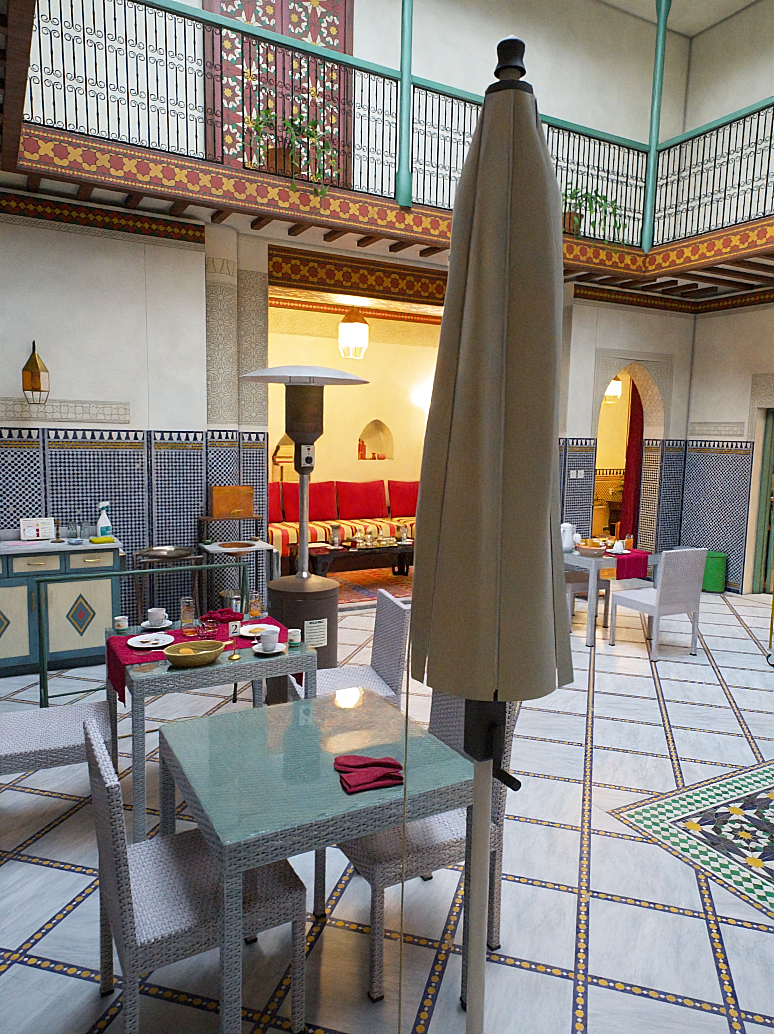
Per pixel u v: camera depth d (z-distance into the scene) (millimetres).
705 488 8507
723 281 7647
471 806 2167
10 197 5063
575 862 3010
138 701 2919
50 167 4756
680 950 2525
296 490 8955
